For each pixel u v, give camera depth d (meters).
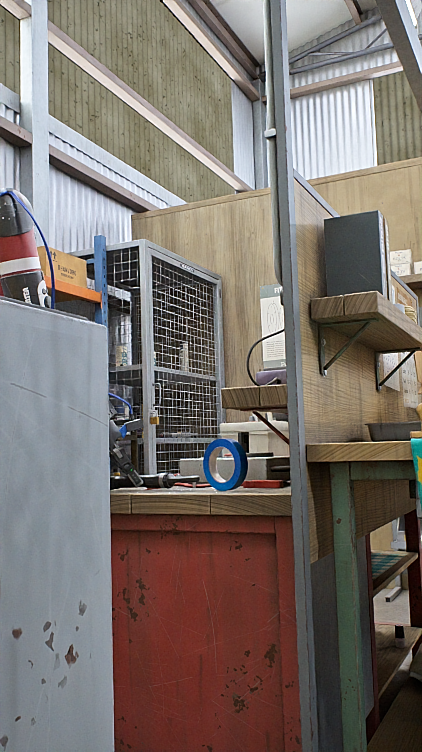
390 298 1.613
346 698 1.393
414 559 2.611
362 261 1.568
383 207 4.314
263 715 1.481
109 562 0.383
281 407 1.581
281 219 1.447
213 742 1.526
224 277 4.751
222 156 6.988
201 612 1.560
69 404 0.361
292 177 1.476
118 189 4.995
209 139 6.728
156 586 1.614
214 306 4.667
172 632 1.588
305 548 1.385
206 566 1.563
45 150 4.270
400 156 7.220
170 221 4.968
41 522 0.335
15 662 0.313
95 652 0.366
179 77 6.266
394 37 2.976
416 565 2.684
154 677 1.599
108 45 5.219
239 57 7.459
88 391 0.377
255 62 7.912
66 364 0.361
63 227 4.574
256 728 1.486
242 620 1.517
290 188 1.458
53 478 0.345
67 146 4.651
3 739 0.303
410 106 7.227
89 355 0.380
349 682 1.392
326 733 1.533
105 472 0.386
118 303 4.891
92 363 0.382
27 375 0.333
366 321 1.531
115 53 5.291
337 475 1.433
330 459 1.406
